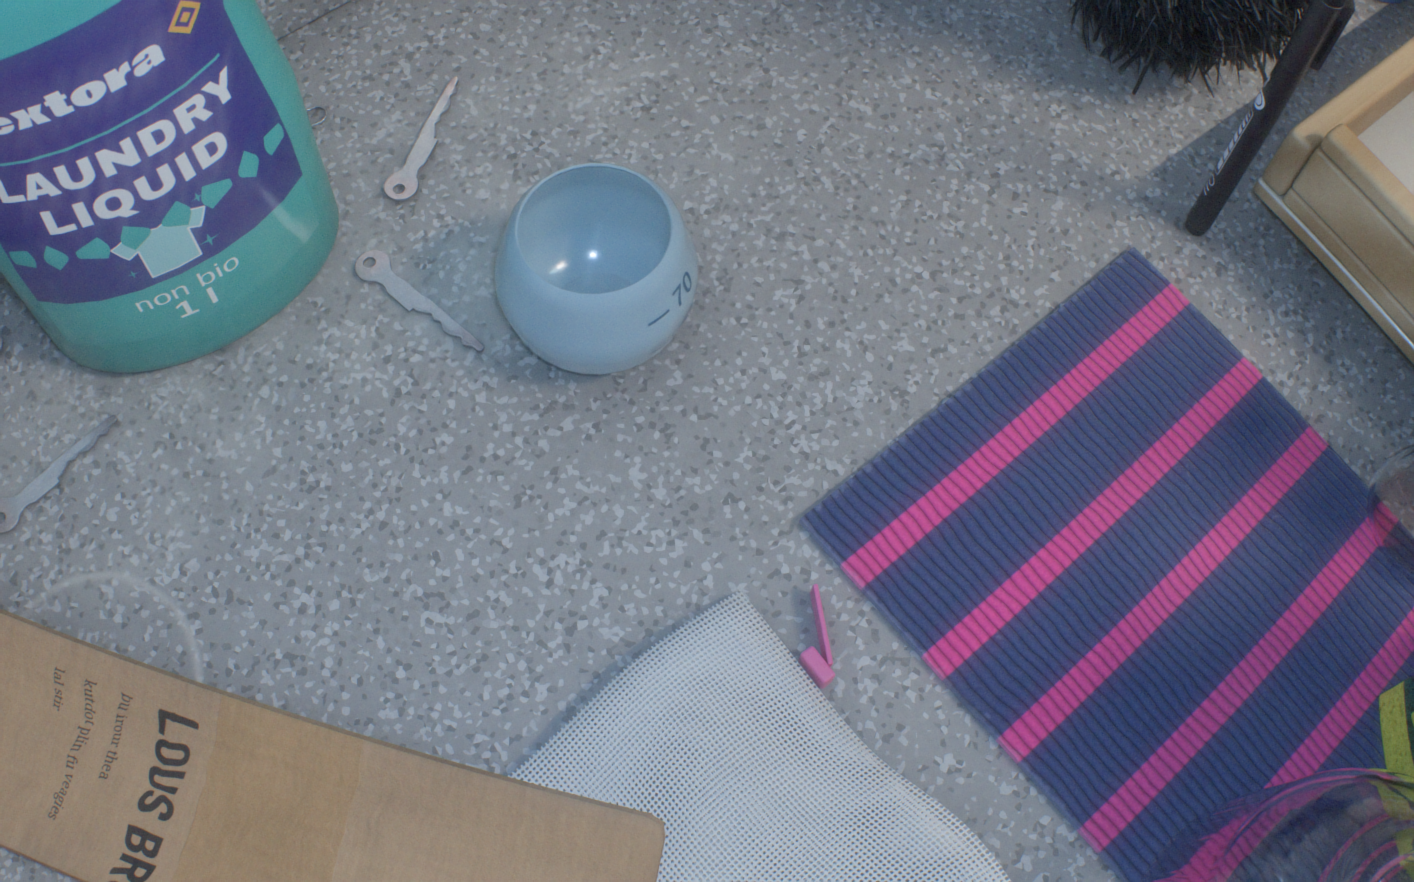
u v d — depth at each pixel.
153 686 0.377
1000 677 0.397
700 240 0.466
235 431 0.429
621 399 0.438
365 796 0.371
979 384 0.441
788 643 0.404
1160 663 0.400
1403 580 0.413
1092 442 0.433
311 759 0.372
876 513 0.420
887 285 0.460
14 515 0.410
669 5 0.514
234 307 0.422
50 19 0.284
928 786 0.386
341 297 0.452
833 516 0.419
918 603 0.407
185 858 0.362
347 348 0.443
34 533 0.410
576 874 0.363
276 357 0.441
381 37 0.504
